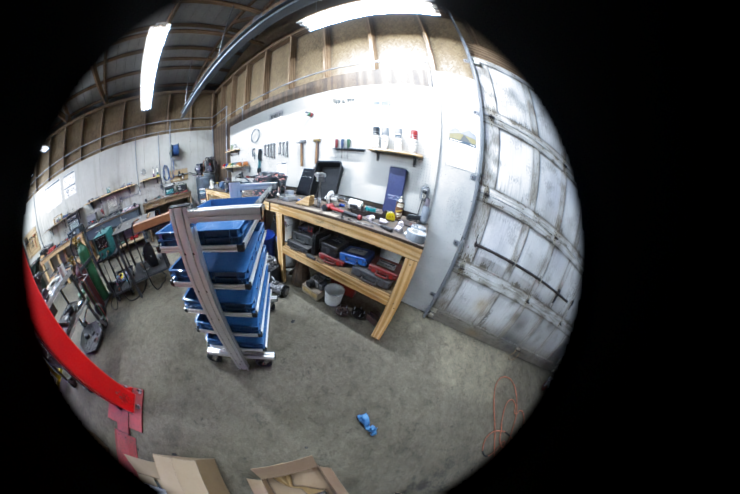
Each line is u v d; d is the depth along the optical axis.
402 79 0.800
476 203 0.838
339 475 0.326
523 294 0.558
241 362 0.947
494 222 0.756
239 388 0.882
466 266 1.039
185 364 0.946
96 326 0.787
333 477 0.257
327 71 1.213
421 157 1.011
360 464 0.381
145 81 0.663
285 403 0.822
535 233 0.412
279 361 1.121
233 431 0.582
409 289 1.568
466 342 1.026
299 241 1.635
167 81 1.643
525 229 0.502
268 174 1.665
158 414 0.480
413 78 0.728
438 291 1.256
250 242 1.014
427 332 1.265
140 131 1.953
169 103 2.071
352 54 0.966
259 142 2.305
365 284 1.216
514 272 0.654
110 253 1.134
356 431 0.615
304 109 1.583
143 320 1.190
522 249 0.560
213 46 1.290
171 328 1.217
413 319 1.438
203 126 3.133
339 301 1.631
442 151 0.917
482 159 0.641
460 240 1.032
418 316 1.464
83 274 0.744
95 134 0.951
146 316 1.248
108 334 0.835
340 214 1.256
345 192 1.704
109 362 0.592
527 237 0.498
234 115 2.678
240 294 0.866
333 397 0.863
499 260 0.777
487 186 0.712
